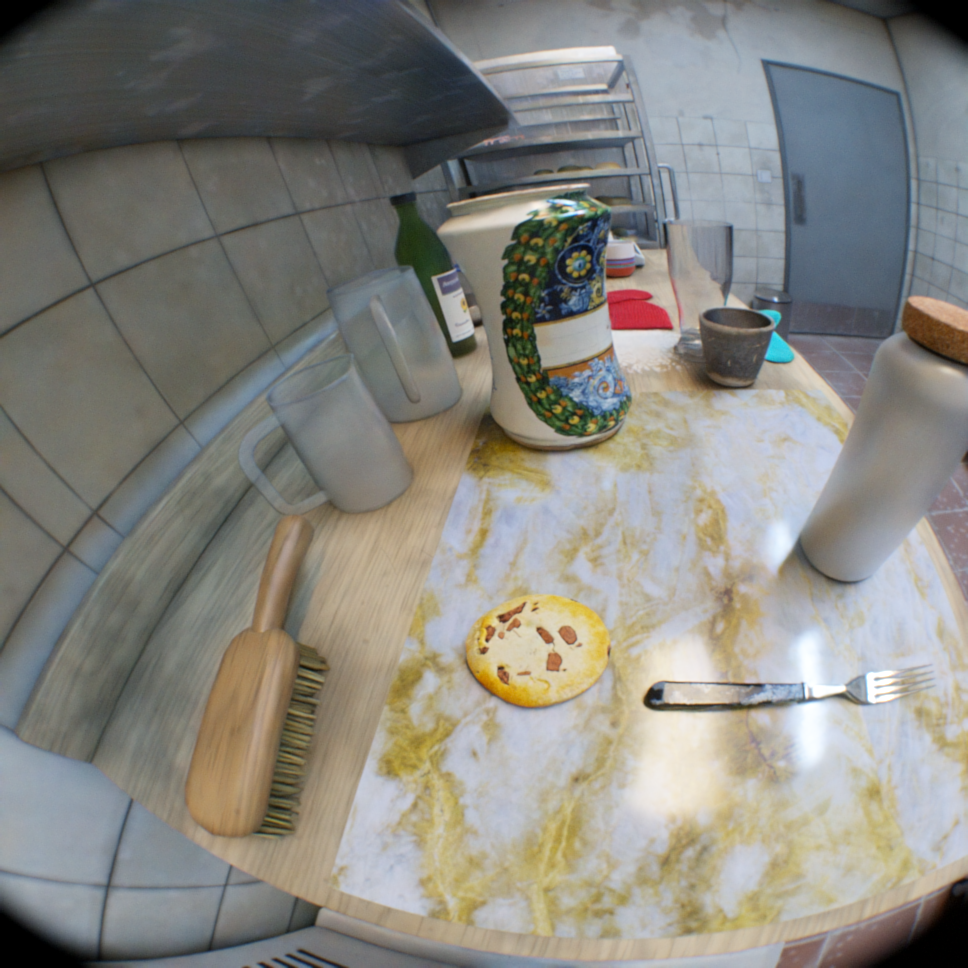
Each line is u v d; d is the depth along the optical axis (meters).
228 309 0.436
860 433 0.165
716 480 0.319
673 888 0.097
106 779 0.196
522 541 0.316
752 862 0.095
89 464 0.277
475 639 0.240
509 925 0.095
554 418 0.360
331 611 0.297
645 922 0.082
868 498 0.168
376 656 0.260
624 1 0.754
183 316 0.371
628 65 0.634
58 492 0.244
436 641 0.261
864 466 0.165
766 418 0.365
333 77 0.263
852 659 0.171
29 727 0.143
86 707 0.205
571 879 0.117
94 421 0.281
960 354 0.093
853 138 1.025
